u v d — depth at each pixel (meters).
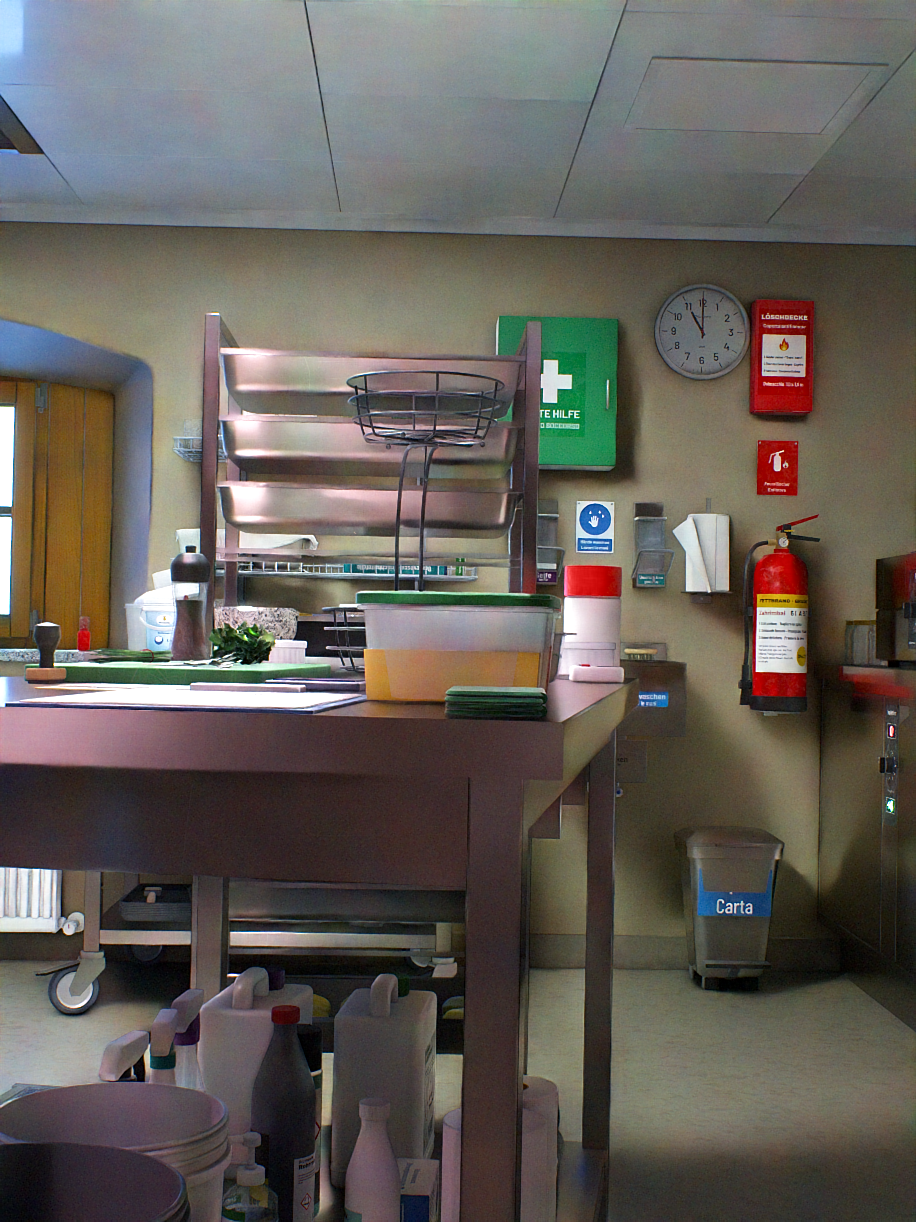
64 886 4.736
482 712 1.175
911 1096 3.487
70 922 4.634
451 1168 1.797
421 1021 2.244
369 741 1.147
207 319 2.693
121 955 4.735
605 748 2.447
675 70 3.507
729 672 4.798
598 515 4.791
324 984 3.018
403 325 4.788
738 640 4.801
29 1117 1.750
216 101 3.789
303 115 3.878
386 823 1.632
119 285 4.767
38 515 5.054
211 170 4.357
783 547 4.689
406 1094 2.236
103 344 4.766
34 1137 1.756
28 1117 1.748
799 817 4.797
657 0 3.138
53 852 1.682
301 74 3.594
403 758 1.143
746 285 4.818
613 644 2.318
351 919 2.738
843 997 4.451
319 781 1.643
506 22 3.266
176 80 3.650
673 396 4.807
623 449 4.800
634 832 4.783
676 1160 3.025
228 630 1.907
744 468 4.809
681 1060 3.747
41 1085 3.420
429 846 1.625
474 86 3.650
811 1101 3.433
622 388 4.803
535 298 4.800
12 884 4.634
